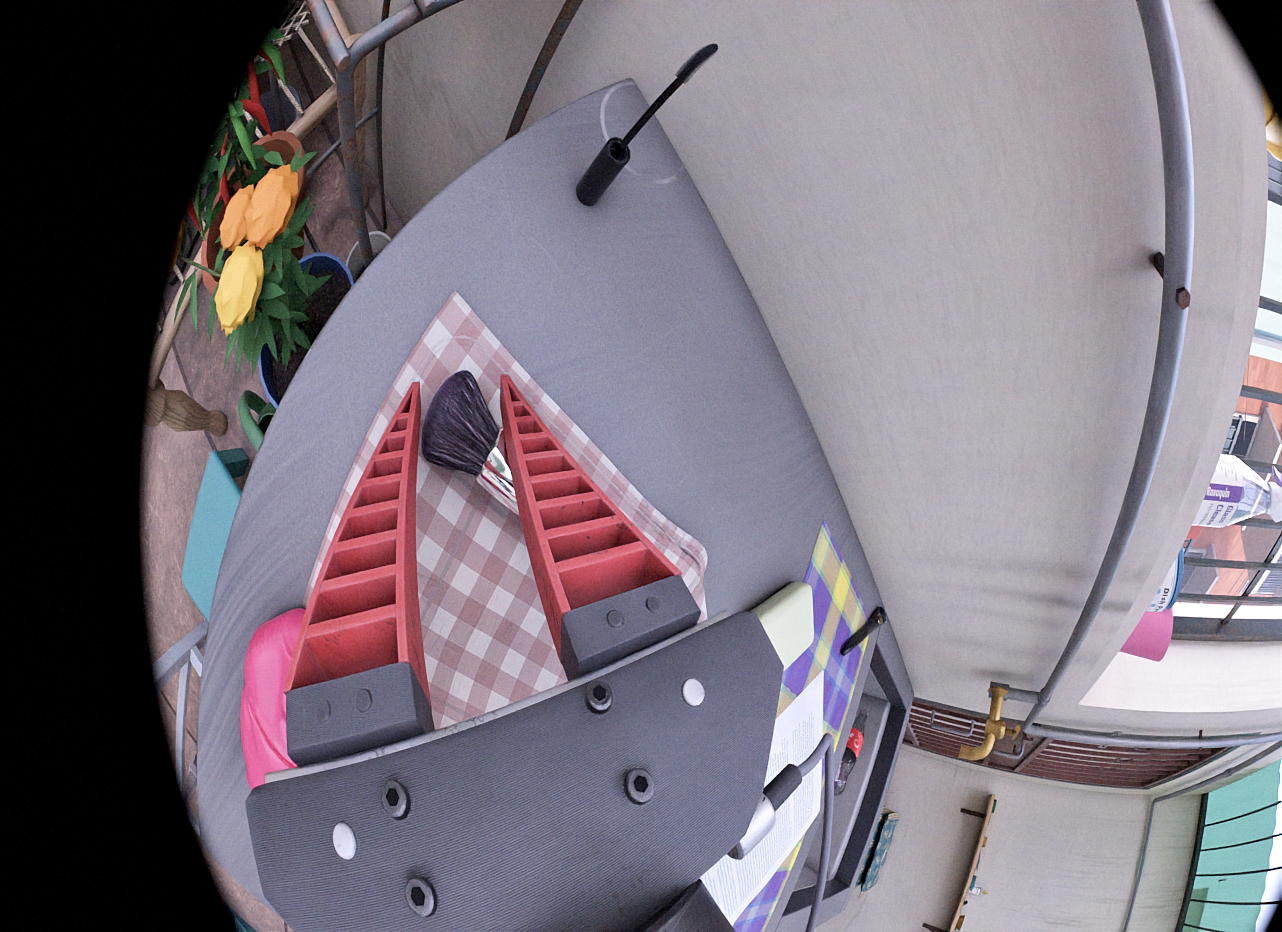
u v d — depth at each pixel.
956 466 0.326
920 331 0.252
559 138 0.152
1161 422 0.126
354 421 0.089
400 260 0.096
